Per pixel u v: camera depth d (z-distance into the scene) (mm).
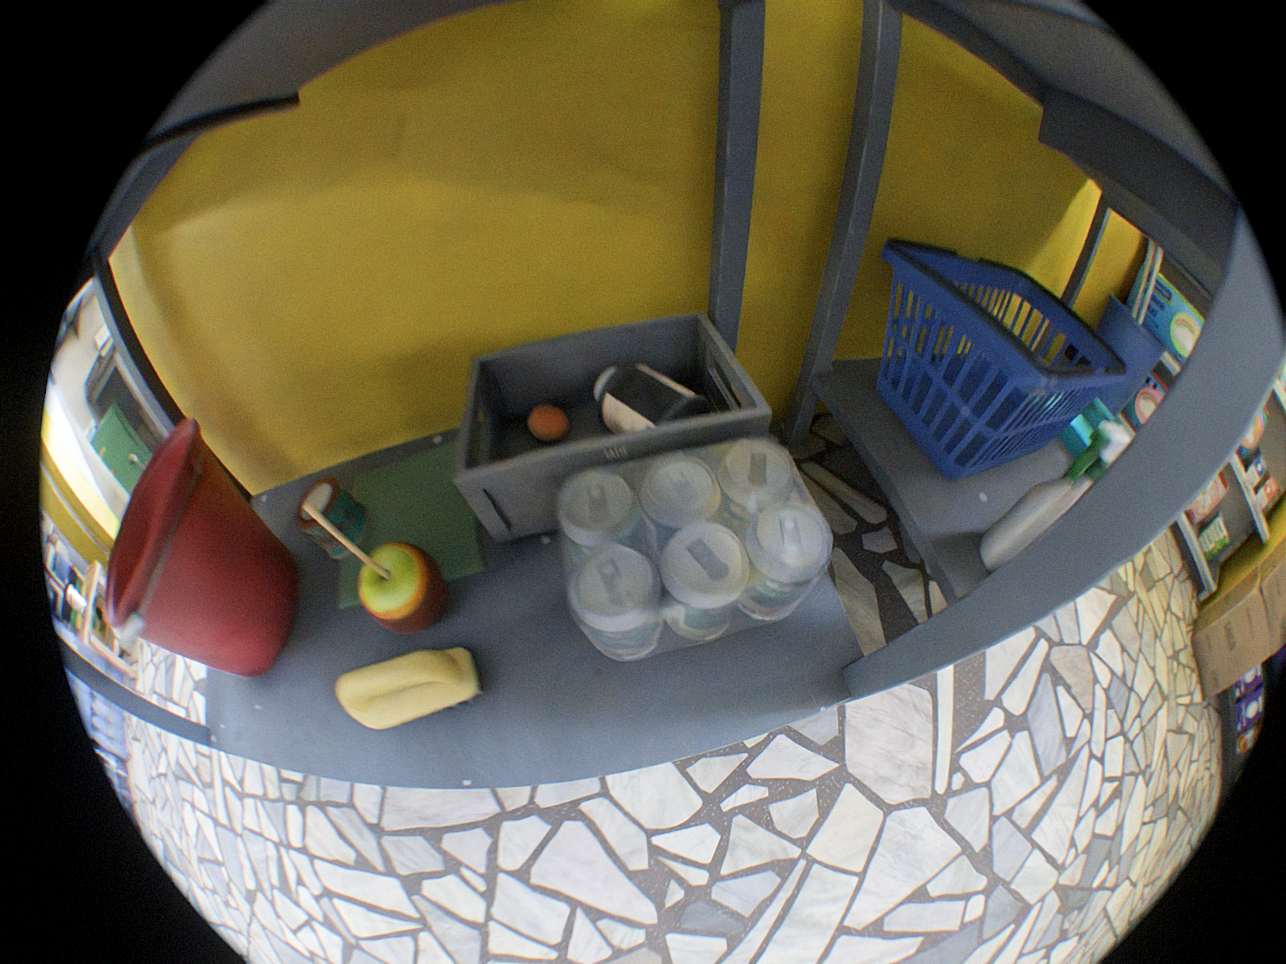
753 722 301
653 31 208
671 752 286
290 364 361
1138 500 67
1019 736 376
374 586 296
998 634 145
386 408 492
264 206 185
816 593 373
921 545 418
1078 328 385
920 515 427
